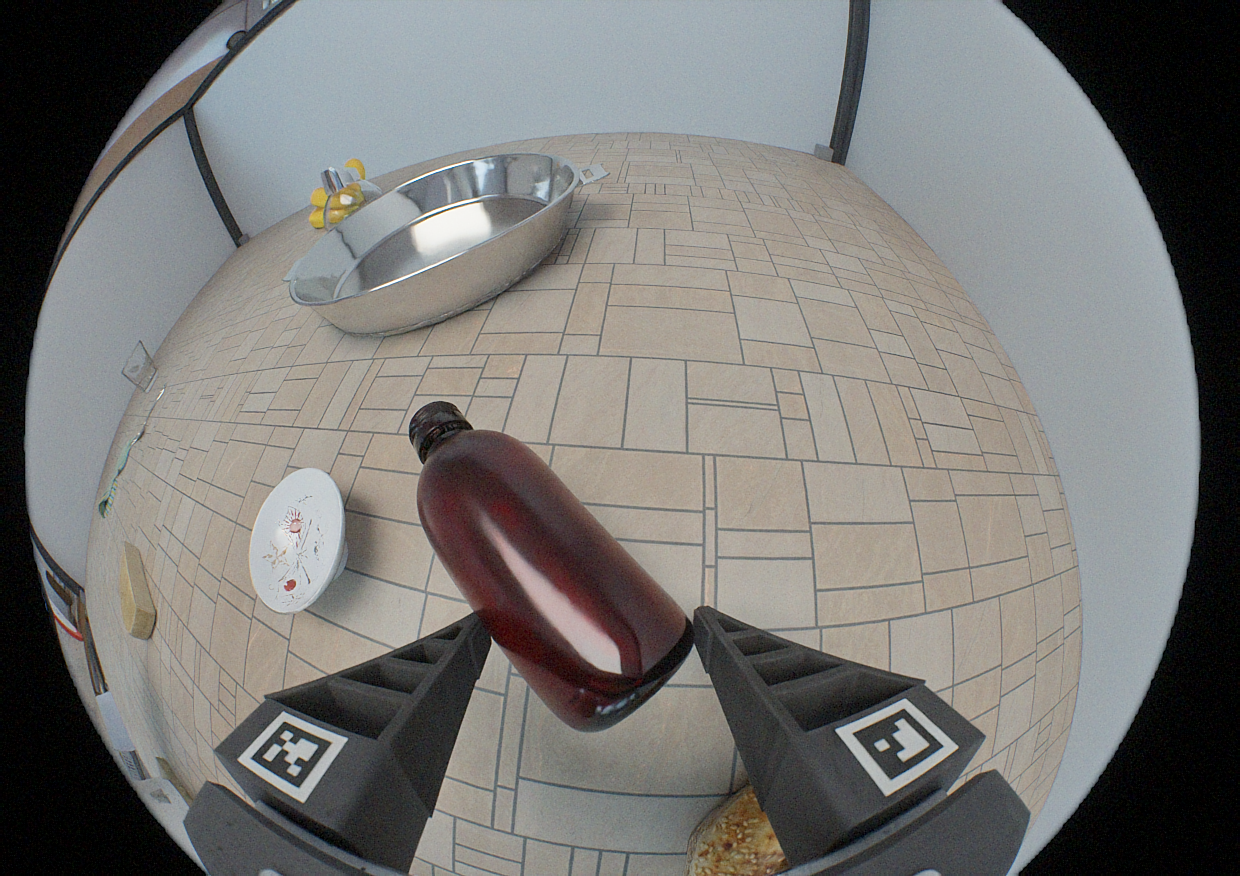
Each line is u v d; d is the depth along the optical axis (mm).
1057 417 144
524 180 325
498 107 476
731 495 161
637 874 75
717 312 225
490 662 128
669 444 176
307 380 222
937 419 175
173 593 125
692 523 155
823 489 159
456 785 98
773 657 73
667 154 427
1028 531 127
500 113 488
